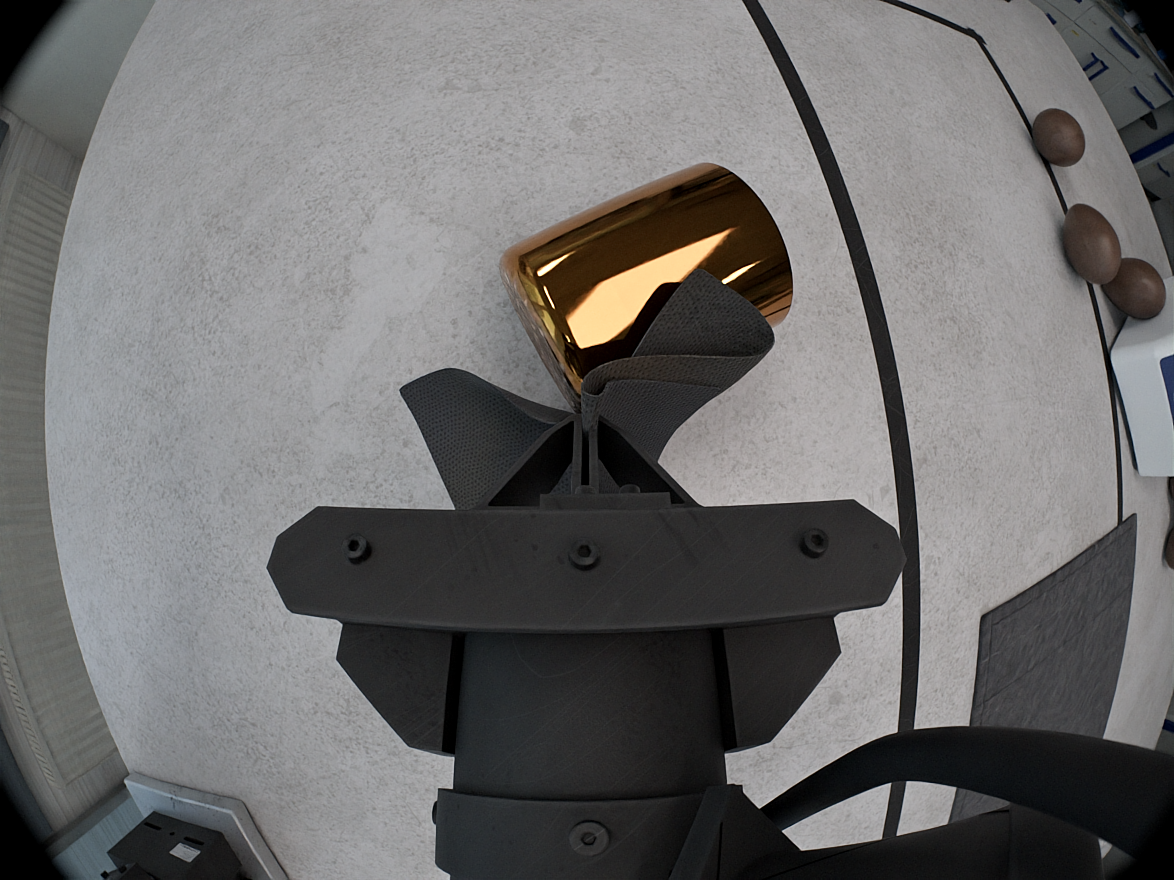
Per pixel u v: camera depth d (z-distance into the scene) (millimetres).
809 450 235
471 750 72
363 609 65
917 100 256
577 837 53
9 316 556
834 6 256
